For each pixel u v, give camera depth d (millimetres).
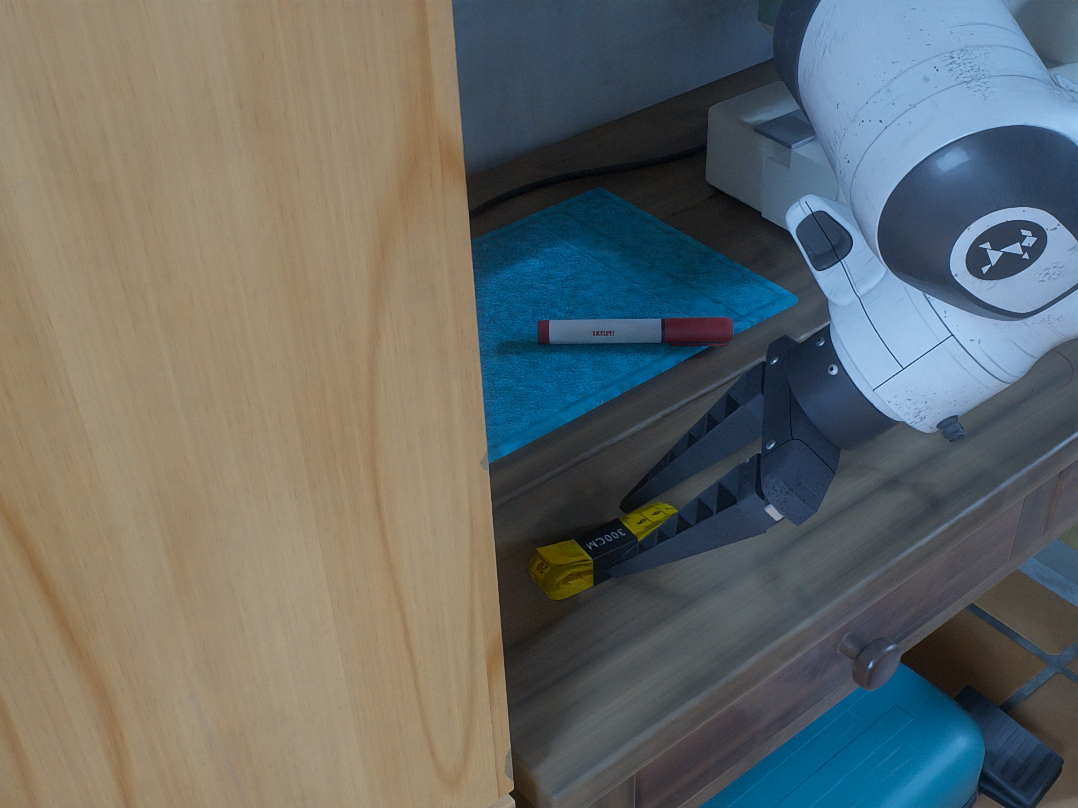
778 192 1020
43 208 326
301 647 462
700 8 1251
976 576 897
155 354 366
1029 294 545
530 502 795
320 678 476
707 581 737
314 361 404
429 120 388
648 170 1130
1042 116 503
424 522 472
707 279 981
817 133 587
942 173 505
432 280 419
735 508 648
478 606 516
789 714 810
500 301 968
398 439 443
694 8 1246
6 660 384
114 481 378
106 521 383
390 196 392
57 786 420
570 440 842
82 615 394
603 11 1176
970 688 1548
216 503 406
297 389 405
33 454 357
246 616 437
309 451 420
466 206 413
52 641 391
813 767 1287
